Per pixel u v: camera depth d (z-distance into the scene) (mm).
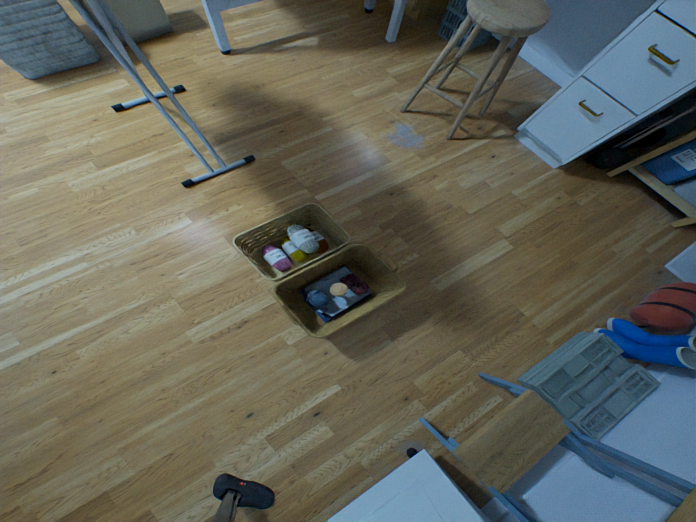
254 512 766
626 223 1166
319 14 1374
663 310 932
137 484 761
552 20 1239
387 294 865
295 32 1322
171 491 763
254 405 843
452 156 1188
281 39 1301
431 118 1240
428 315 974
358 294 873
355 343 923
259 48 1272
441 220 1091
